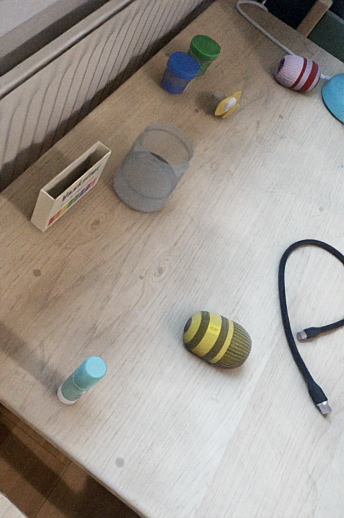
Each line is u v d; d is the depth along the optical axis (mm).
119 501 940
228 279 590
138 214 600
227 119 730
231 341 502
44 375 475
